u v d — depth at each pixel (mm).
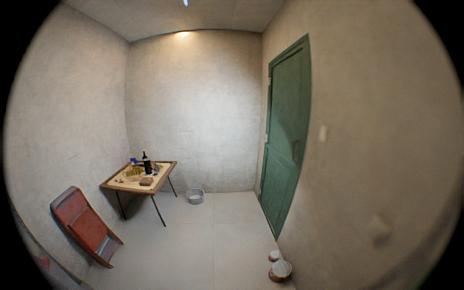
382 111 280
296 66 857
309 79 715
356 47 301
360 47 280
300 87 861
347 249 360
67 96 454
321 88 625
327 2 288
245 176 2115
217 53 1478
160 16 820
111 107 1202
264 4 772
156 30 1097
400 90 176
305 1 437
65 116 482
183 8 783
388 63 185
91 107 836
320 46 528
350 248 345
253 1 740
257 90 1716
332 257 431
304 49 684
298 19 613
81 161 733
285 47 927
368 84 317
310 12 462
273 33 1089
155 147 1775
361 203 371
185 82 1556
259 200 1904
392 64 169
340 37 360
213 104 1707
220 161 1978
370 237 265
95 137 961
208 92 1646
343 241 405
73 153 623
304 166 854
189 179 2009
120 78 1251
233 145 1925
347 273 281
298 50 768
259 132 1915
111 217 1058
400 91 177
